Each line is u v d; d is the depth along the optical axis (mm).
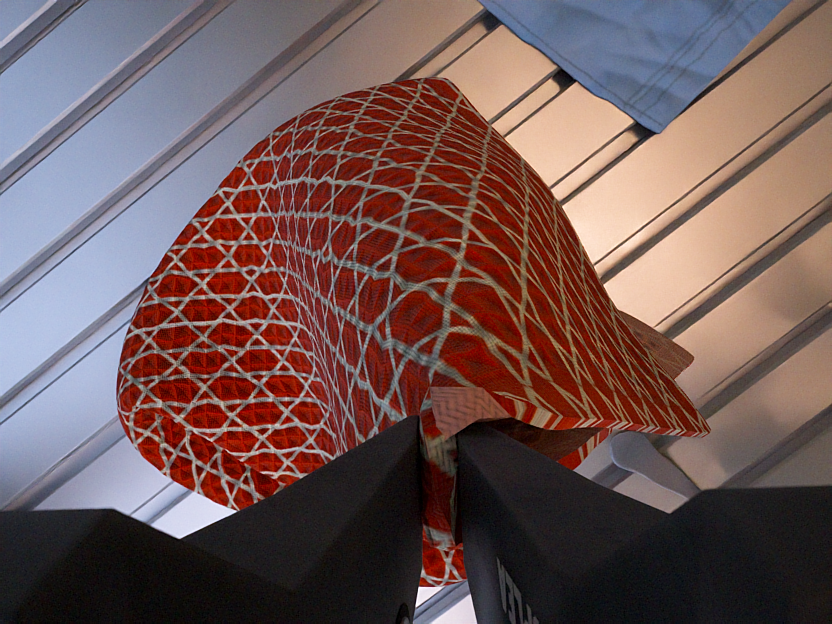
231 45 302
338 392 175
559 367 121
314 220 206
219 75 304
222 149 307
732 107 304
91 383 317
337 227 185
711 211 309
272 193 277
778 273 311
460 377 96
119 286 313
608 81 301
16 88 304
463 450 80
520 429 137
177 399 281
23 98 305
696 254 311
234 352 292
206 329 293
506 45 302
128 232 310
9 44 306
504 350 108
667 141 306
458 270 129
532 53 302
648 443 317
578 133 306
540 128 305
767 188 308
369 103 261
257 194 288
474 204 161
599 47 300
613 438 317
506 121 317
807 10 309
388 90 275
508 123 317
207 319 294
